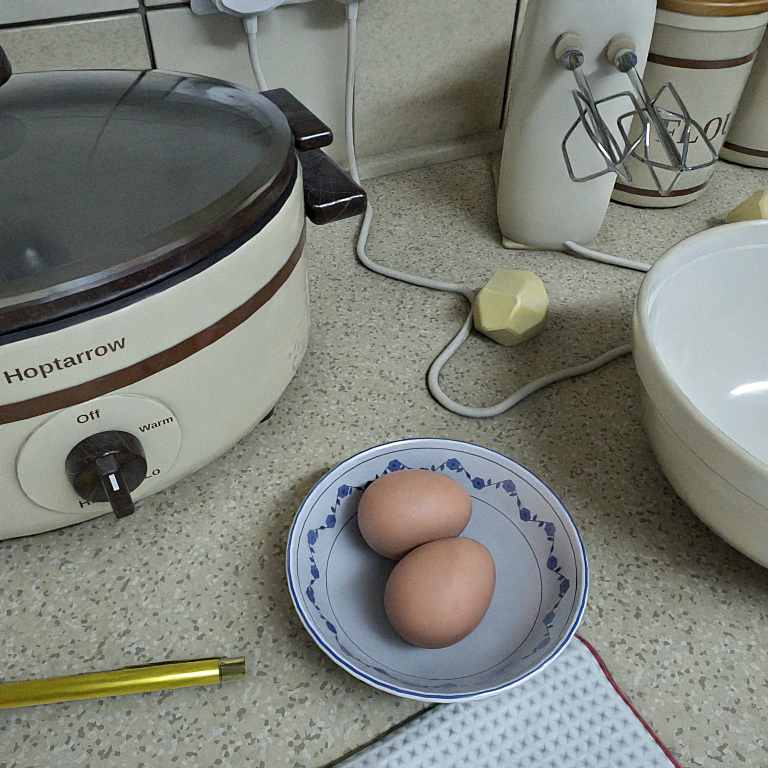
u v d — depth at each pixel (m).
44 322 0.284
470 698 0.281
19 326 0.280
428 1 0.576
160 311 0.305
